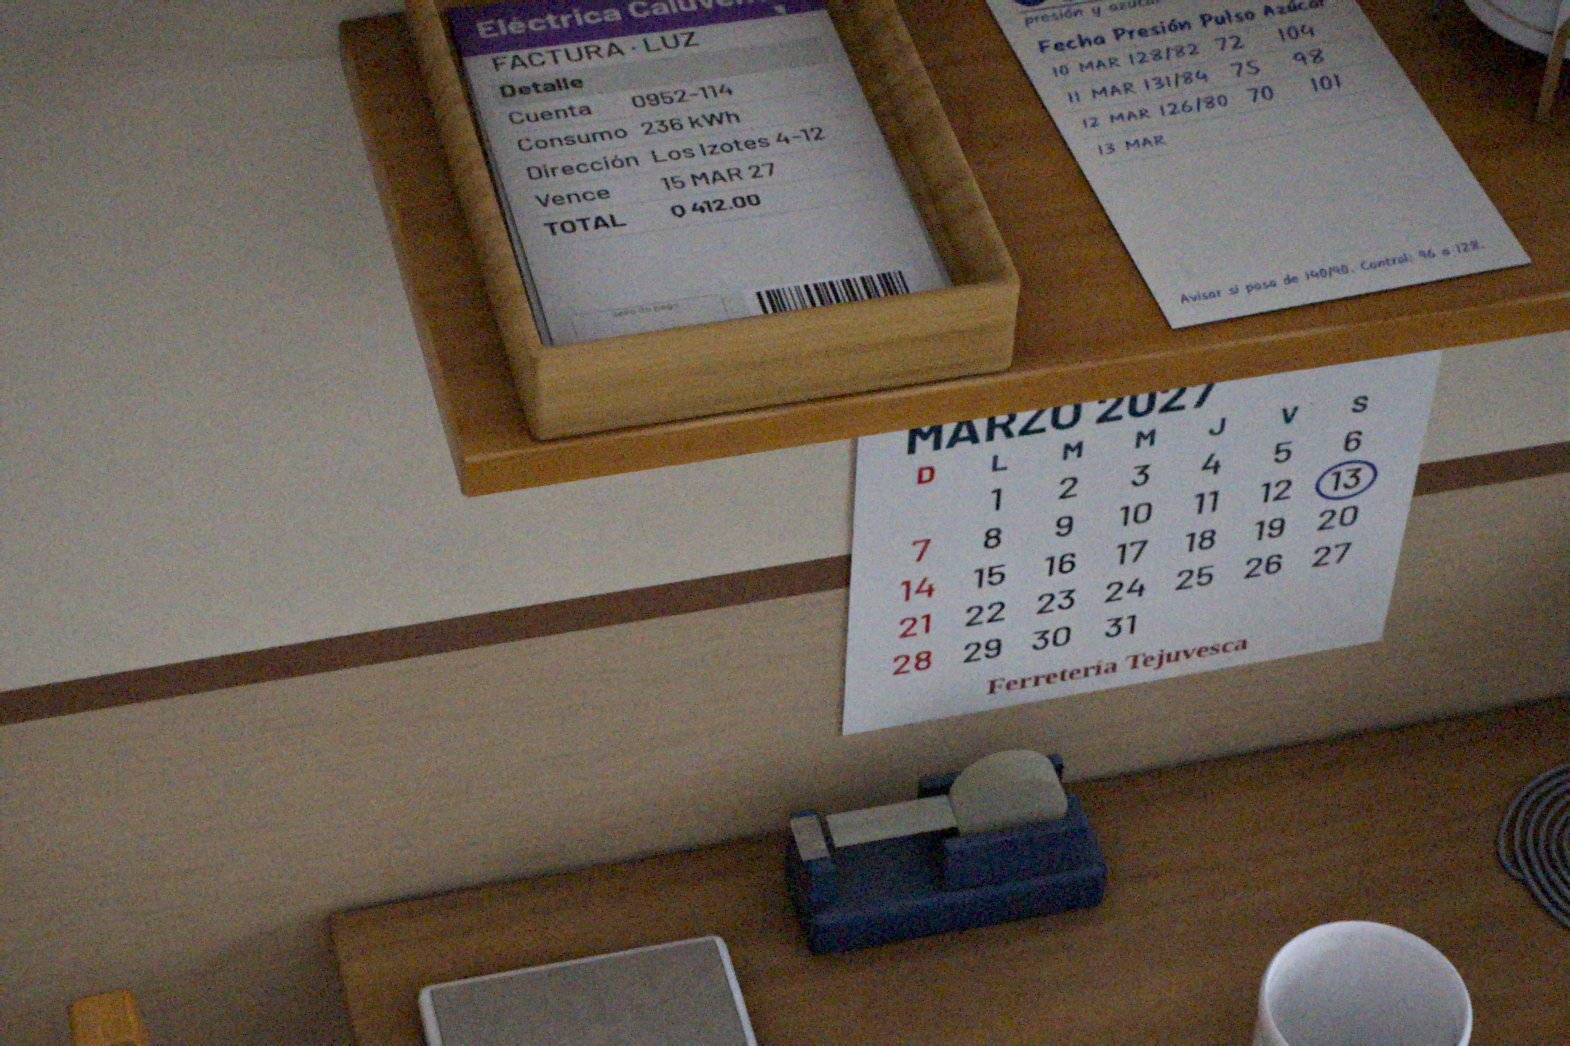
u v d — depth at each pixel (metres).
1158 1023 1.724
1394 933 1.632
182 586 1.577
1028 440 1.635
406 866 1.757
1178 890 1.777
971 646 1.733
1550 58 1.322
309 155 1.415
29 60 1.348
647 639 1.676
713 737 1.740
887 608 1.698
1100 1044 1.715
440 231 1.289
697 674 1.702
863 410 1.242
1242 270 1.284
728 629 1.684
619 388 1.209
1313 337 1.268
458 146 1.276
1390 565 1.762
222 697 1.636
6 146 1.376
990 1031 1.719
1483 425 1.704
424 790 1.718
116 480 1.520
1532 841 1.799
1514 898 1.779
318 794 1.701
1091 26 1.374
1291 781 1.825
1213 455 1.672
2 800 1.652
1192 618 1.757
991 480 1.649
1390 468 1.708
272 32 1.366
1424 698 1.852
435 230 1.289
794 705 1.736
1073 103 1.343
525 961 1.740
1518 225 1.306
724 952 1.719
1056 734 1.801
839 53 1.342
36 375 1.466
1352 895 1.778
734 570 1.655
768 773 1.770
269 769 1.680
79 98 1.367
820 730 1.755
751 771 1.766
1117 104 1.343
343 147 1.416
